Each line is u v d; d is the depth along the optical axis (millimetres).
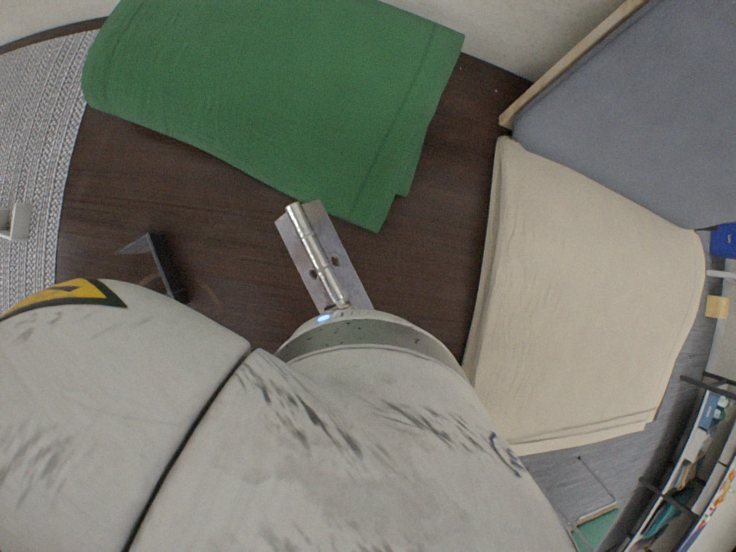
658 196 265
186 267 249
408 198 277
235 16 168
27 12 134
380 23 191
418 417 51
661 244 308
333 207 259
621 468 1529
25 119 193
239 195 252
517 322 283
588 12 161
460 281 291
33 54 181
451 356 97
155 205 239
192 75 175
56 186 214
